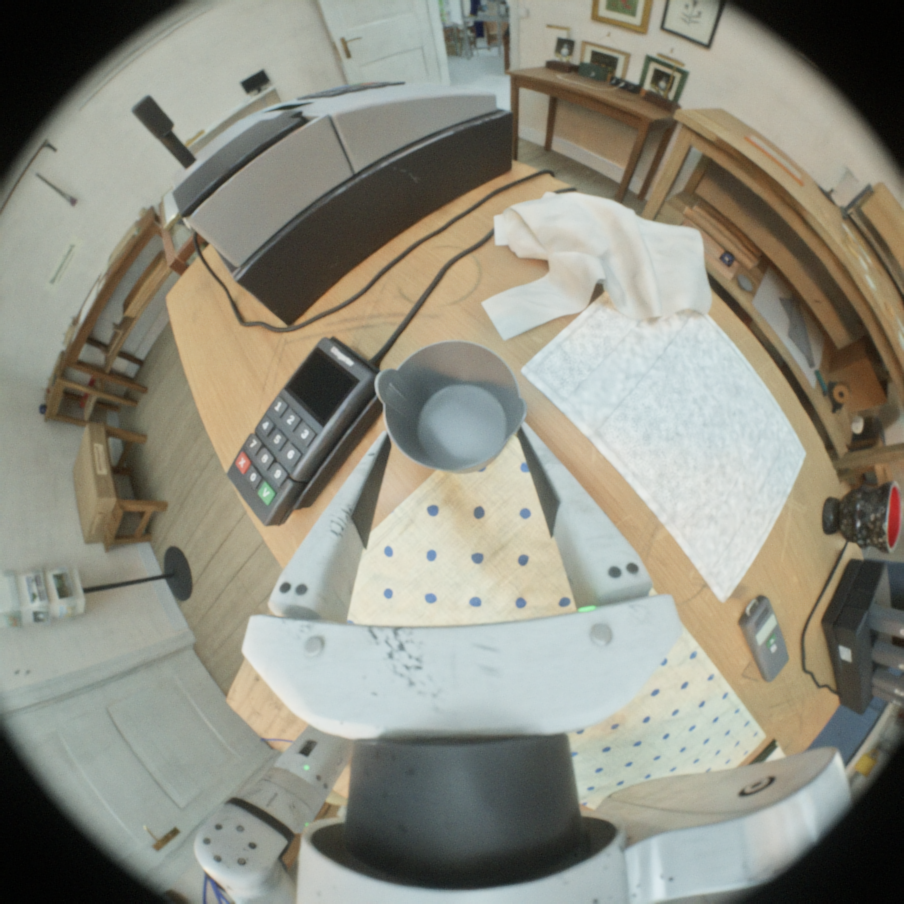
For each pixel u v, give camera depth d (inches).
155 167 25.35
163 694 31.13
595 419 9.29
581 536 3.77
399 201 9.73
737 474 8.30
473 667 2.21
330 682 2.08
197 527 51.21
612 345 9.54
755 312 31.78
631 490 9.01
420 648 2.41
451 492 9.65
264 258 7.85
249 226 6.64
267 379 11.24
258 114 6.60
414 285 10.96
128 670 26.45
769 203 15.55
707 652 7.61
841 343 26.65
